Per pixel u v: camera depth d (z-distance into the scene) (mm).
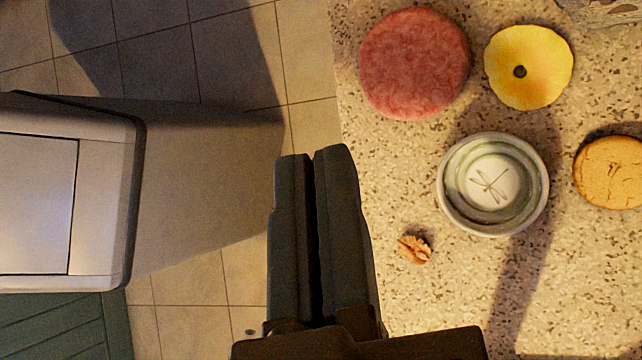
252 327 1728
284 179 167
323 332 108
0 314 1517
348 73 553
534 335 503
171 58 1757
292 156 172
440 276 534
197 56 1716
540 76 475
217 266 1761
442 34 495
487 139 487
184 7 1718
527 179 484
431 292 539
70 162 991
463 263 524
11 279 995
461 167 506
